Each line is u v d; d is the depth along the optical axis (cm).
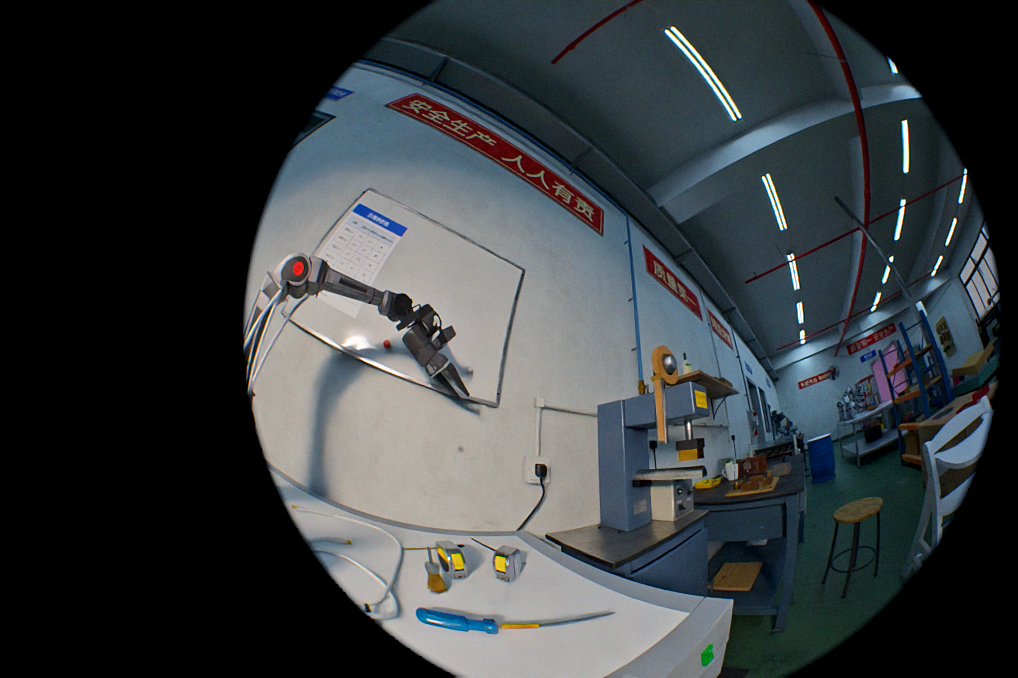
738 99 132.3
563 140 135.7
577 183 153.5
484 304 70.3
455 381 41.6
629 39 87.6
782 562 67.4
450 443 47.6
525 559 30.0
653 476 65.7
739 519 73.1
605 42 90.0
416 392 45.1
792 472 87.8
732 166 165.7
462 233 71.1
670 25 68.1
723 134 172.1
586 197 153.8
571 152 145.8
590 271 125.9
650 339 148.4
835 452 379.0
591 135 179.5
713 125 164.7
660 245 237.8
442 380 45.7
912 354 95.4
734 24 54.4
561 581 23.6
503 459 57.7
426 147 59.6
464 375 57.5
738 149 161.9
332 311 26.9
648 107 153.6
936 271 240.5
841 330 529.0
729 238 302.3
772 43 60.0
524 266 91.4
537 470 60.0
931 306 353.5
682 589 42.2
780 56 70.7
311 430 14.2
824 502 149.7
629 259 167.9
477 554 26.2
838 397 581.7
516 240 92.1
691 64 105.5
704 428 164.8
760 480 89.0
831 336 568.9
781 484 72.9
